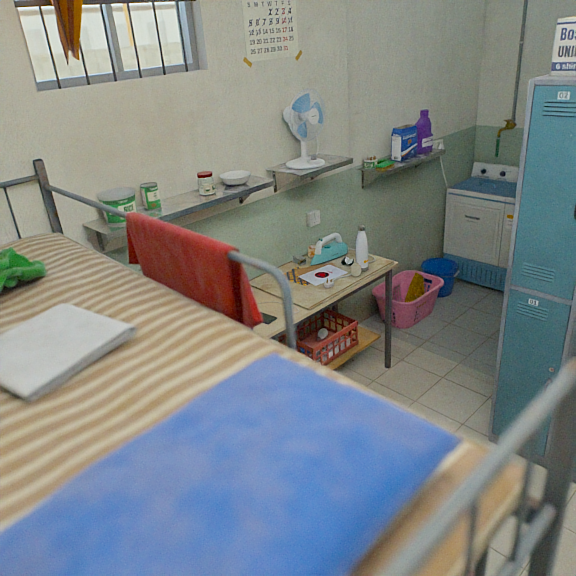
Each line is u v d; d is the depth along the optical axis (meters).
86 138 2.146
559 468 0.791
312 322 3.376
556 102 1.933
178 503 0.617
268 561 0.558
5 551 0.612
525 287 2.279
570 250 2.085
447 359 3.418
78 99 2.083
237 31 2.506
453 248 4.284
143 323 1.299
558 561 2.119
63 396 1.069
